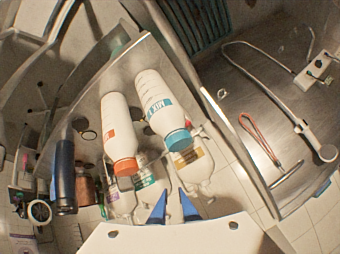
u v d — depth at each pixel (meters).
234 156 0.529
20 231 0.577
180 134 0.202
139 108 0.399
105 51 0.765
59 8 0.421
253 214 0.386
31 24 0.340
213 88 0.691
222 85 0.669
